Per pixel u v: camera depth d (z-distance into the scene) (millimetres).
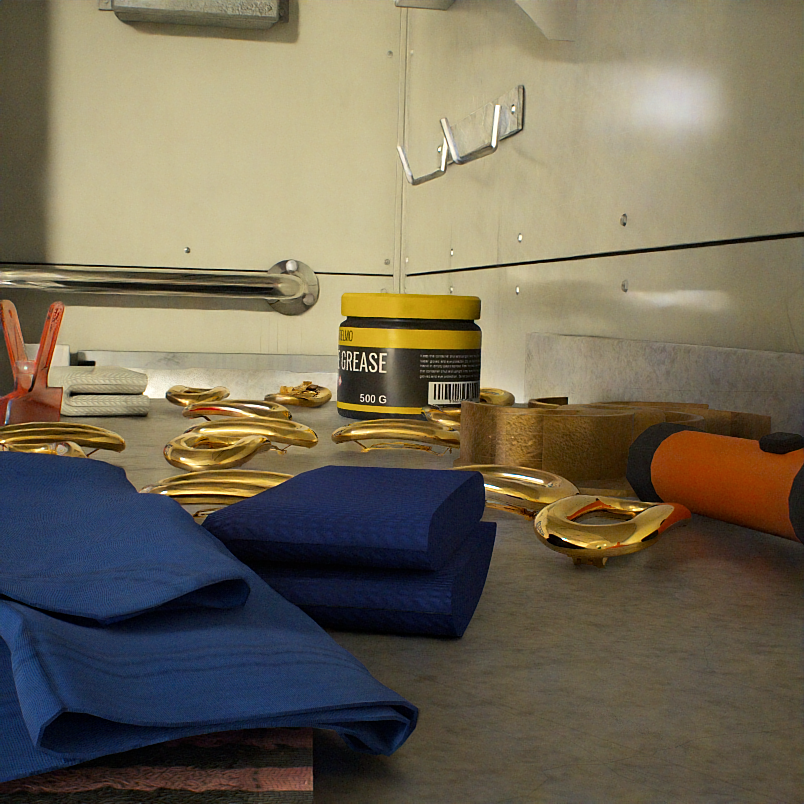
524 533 452
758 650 302
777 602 353
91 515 297
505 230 1225
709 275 768
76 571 249
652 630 318
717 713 253
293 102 1697
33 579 244
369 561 301
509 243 1211
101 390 851
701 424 569
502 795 207
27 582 240
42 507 315
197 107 1674
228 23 1643
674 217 822
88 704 185
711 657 294
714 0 766
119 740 189
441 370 870
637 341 837
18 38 1626
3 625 216
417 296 864
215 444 612
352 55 1706
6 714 198
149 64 1659
